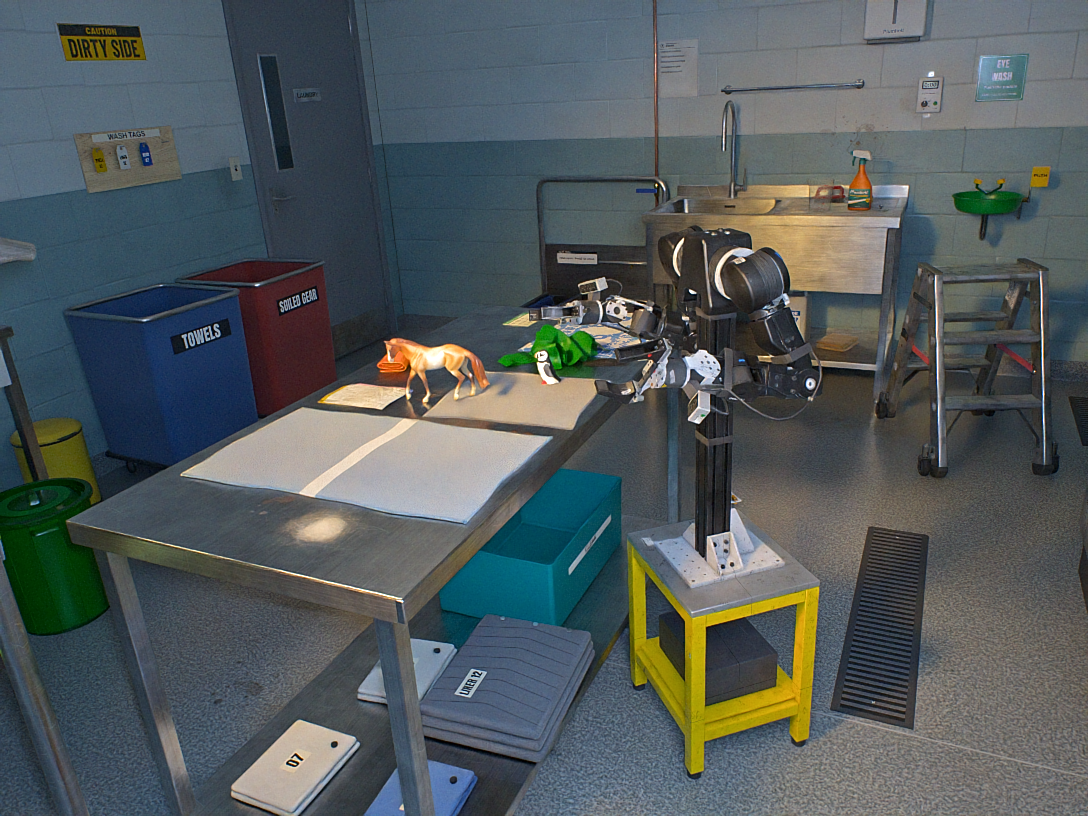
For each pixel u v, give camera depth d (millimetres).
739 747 2063
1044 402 3229
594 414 1794
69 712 2311
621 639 2481
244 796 1724
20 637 1016
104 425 3637
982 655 2331
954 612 2517
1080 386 4147
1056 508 3056
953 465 3421
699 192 4639
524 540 2643
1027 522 2976
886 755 2014
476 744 1822
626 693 2264
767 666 2005
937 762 1986
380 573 1248
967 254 4218
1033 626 2437
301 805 1695
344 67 4963
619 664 2377
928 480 3311
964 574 2699
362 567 1266
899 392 3795
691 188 4649
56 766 1080
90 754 2157
